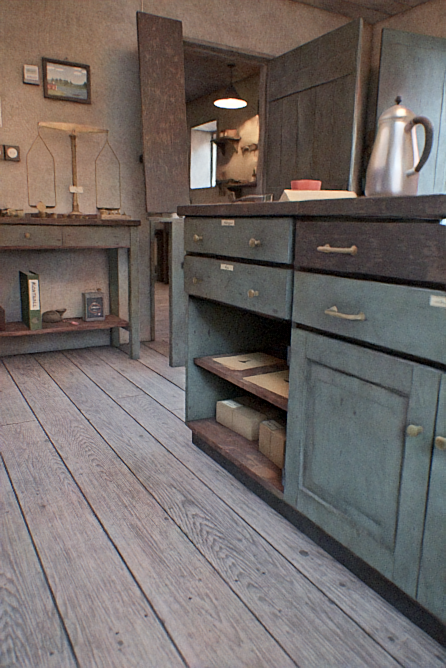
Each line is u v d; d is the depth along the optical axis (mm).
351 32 3056
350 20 4098
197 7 3465
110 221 2982
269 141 3886
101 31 3192
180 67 2856
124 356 3302
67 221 2862
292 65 3571
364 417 1133
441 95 3564
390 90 3423
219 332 1970
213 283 1664
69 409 2359
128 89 3339
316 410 1273
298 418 1337
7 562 1302
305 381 1302
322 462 1270
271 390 1564
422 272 969
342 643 1071
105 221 2967
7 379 2782
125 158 3412
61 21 3071
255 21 3693
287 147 3695
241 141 6022
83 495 1643
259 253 1425
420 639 1084
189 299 1880
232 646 1057
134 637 1076
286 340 2141
